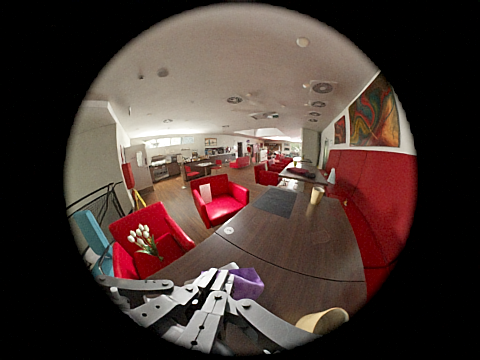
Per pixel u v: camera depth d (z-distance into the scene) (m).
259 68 0.850
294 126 4.440
